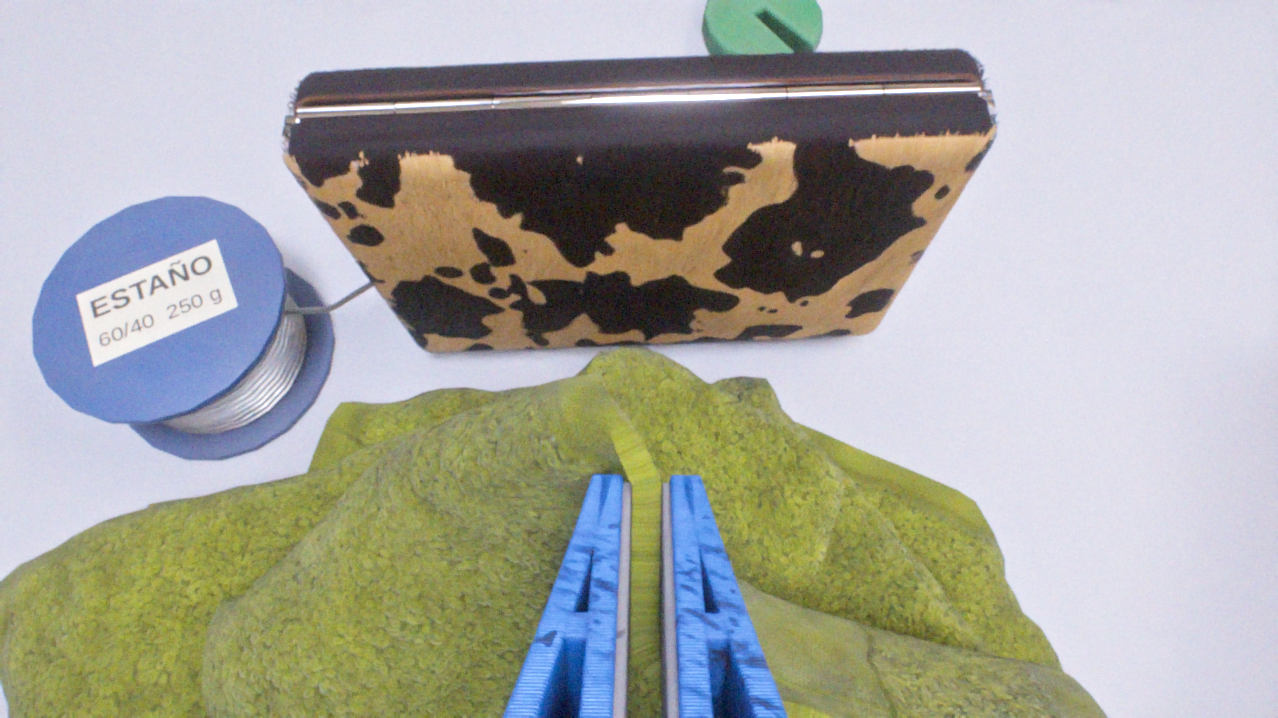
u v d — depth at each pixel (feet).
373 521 0.448
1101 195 0.811
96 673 0.552
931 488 0.671
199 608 0.573
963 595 0.628
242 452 0.680
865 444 0.705
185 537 0.584
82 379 0.585
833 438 0.692
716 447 0.591
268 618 0.479
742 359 0.732
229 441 0.680
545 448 0.367
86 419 0.694
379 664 0.457
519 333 0.658
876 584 0.585
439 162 0.444
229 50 0.853
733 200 0.485
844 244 0.538
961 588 0.630
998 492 0.691
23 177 0.787
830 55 0.461
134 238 0.631
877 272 0.584
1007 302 0.761
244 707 0.483
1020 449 0.706
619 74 0.454
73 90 0.829
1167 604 0.658
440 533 0.438
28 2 0.874
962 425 0.714
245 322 0.606
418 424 0.664
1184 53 0.888
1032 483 0.695
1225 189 0.819
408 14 0.877
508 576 0.446
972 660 0.451
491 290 0.580
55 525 0.659
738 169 0.458
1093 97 0.859
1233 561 0.673
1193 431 0.717
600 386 0.360
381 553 0.449
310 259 0.759
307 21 0.870
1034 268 0.776
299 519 0.592
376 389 0.712
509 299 0.595
